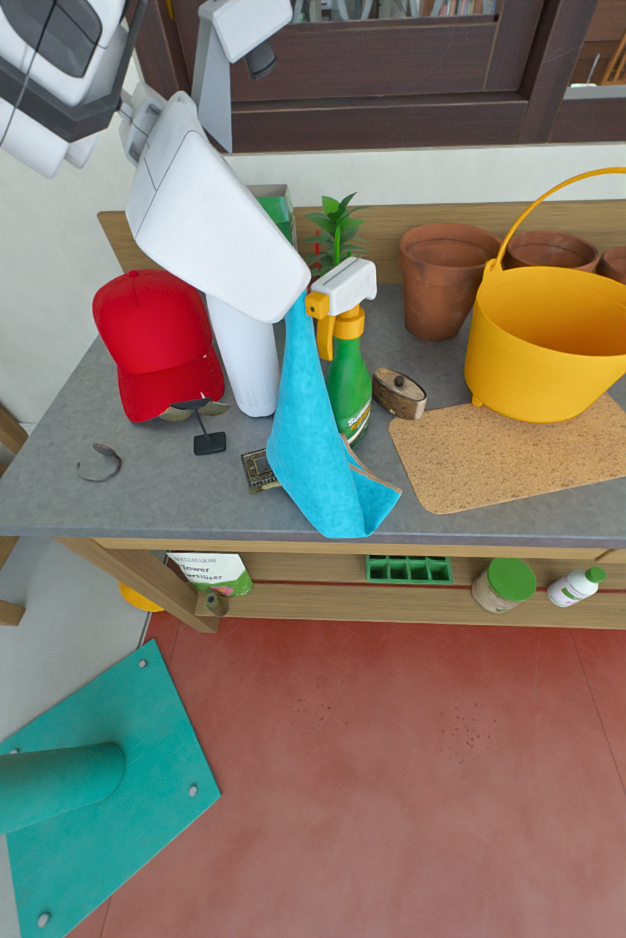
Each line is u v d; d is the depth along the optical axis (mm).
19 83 129
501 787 870
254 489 431
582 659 1023
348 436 436
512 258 537
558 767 889
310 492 372
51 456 485
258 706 983
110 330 485
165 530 417
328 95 568
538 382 400
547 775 881
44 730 956
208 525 416
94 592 1181
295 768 904
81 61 126
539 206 606
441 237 579
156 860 817
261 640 1080
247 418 515
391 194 616
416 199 621
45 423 522
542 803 852
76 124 142
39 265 737
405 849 815
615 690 978
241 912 768
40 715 987
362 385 404
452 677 1008
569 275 471
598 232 634
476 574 954
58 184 622
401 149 575
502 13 496
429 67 539
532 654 1035
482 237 552
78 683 1029
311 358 311
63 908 771
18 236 693
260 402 483
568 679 996
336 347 364
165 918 766
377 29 512
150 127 211
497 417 497
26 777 624
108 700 992
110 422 519
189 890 789
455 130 558
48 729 957
